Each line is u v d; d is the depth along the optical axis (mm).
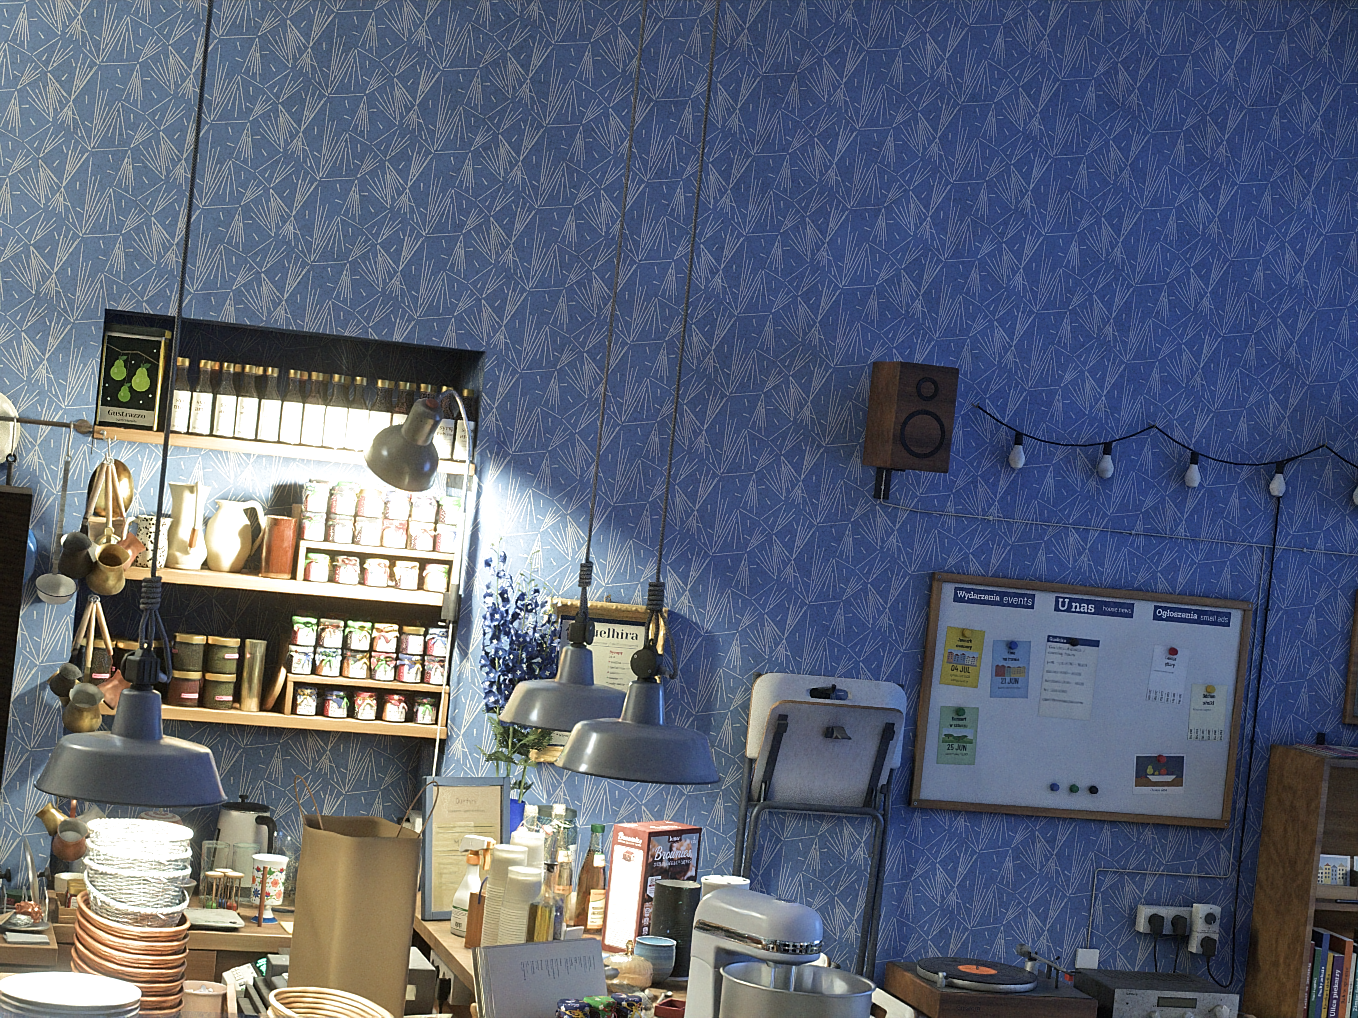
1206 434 6950
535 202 6422
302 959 5234
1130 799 6925
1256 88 6942
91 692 6070
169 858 4395
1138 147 6857
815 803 6640
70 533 6031
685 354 6545
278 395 6591
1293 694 7057
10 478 6046
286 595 6620
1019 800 6837
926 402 6472
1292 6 6960
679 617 6573
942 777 6775
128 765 4237
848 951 6740
